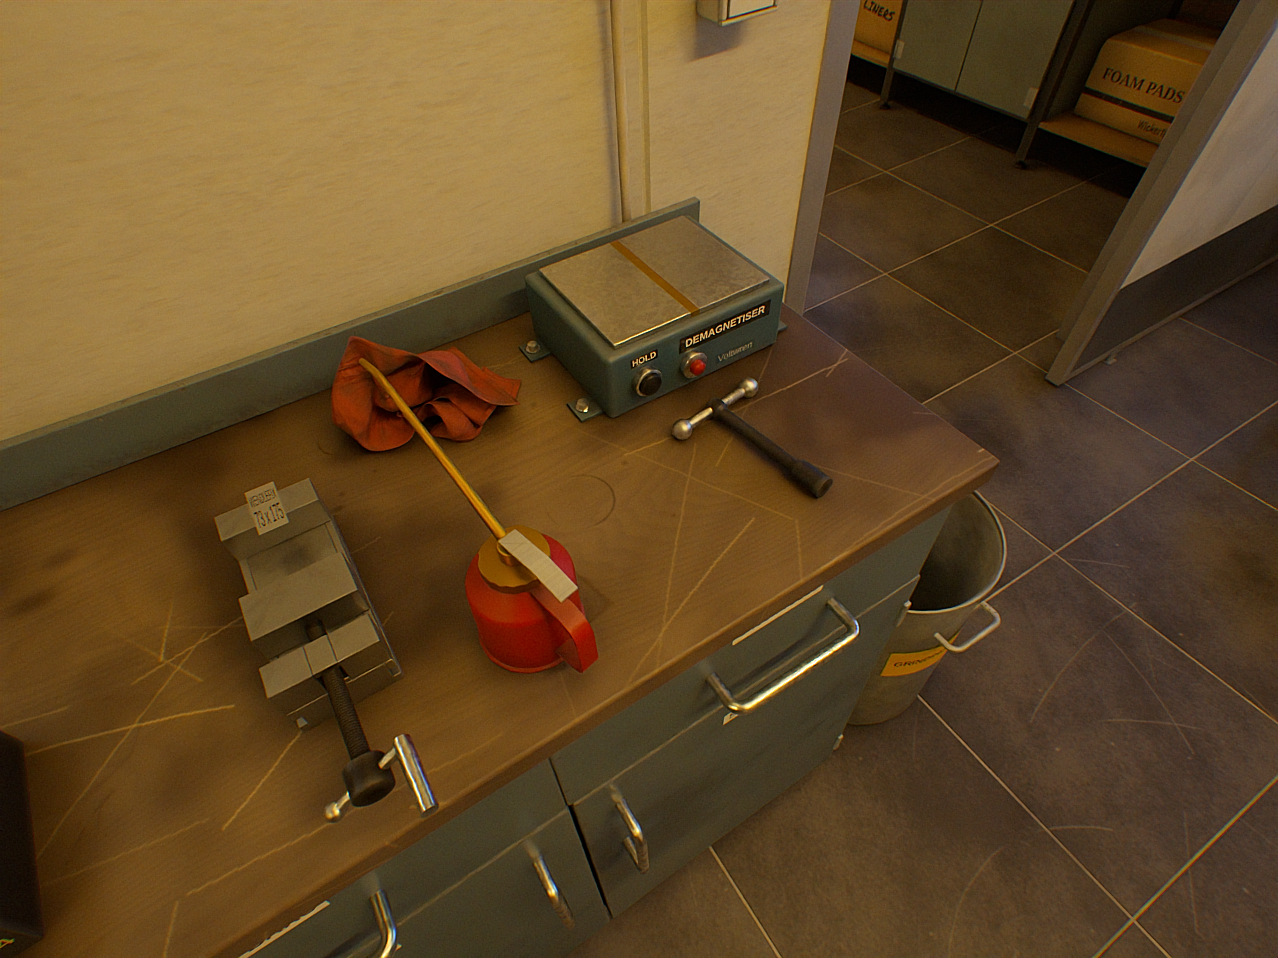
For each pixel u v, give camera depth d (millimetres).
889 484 611
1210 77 1509
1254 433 1769
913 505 595
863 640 821
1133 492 1663
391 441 663
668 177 836
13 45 483
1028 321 2095
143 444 657
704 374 708
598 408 683
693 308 657
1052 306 2137
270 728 490
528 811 576
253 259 645
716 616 533
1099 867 1165
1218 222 1747
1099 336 1817
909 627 1034
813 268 2324
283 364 679
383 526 603
